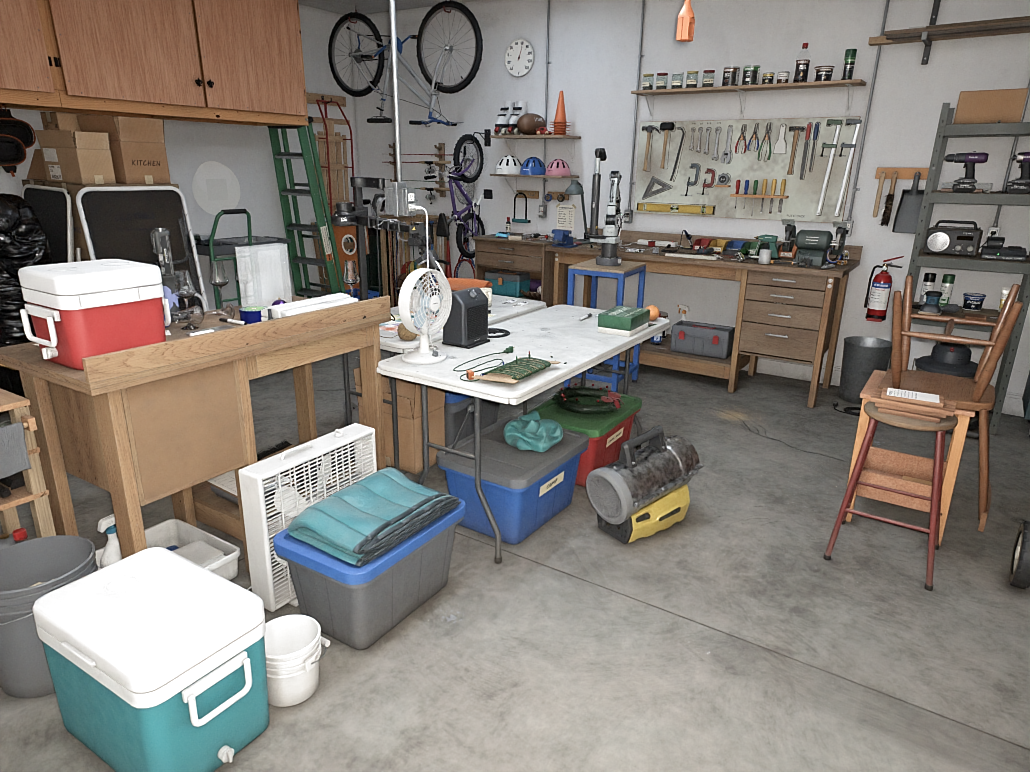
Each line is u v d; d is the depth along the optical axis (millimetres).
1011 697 2116
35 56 3998
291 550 2195
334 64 6348
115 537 2519
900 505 3002
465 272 6581
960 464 3724
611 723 1972
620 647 2275
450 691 2077
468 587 2575
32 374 2125
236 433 2398
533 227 6049
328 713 1993
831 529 3036
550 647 2269
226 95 4974
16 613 1941
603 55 5333
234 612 1784
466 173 6291
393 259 6852
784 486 3428
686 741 1919
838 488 3419
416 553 2343
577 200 5754
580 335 3237
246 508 2321
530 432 3004
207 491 2848
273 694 1998
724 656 2246
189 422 2241
